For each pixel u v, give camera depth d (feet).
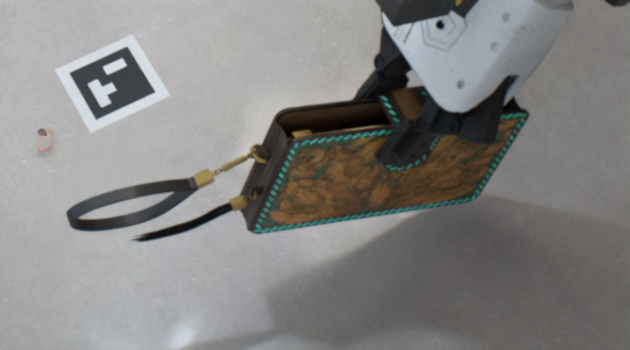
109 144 3.943
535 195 3.655
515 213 3.632
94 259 3.729
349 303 3.548
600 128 3.747
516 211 3.635
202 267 3.669
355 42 4.033
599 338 3.396
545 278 3.511
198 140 3.909
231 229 3.725
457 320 3.478
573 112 3.789
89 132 3.977
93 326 3.612
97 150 3.937
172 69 4.068
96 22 4.213
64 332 3.613
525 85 3.863
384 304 3.533
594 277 3.493
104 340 3.584
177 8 4.201
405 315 3.506
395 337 3.475
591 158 3.697
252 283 3.621
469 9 3.004
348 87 3.943
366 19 4.077
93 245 3.755
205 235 3.725
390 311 3.519
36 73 4.130
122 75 4.080
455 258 3.580
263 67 4.026
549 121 3.783
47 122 4.019
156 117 3.975
